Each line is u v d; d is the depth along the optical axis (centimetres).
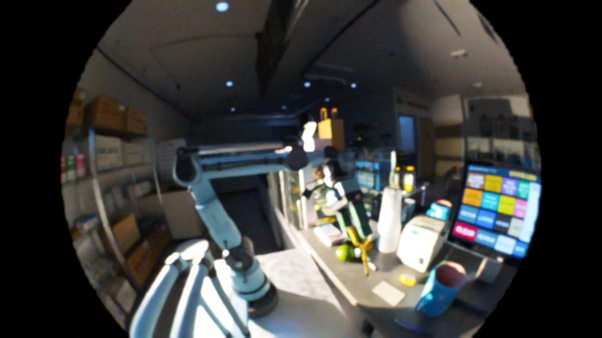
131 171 152.0
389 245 50.8
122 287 50.3
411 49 176.1
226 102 382.0
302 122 209.5
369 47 193.5
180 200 194.2
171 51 126.8
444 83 277.0
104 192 89.0
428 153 449.7
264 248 198.5
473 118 334.5
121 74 99.9
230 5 89.8
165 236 164.7
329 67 257.2
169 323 62.0
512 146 192.5
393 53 199.5
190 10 76.6
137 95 155.9
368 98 442.7
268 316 33.6
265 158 33.8
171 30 91.4
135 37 65.8
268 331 28.3
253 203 390.0
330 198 39.6
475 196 24.2
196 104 353.1
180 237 196.5
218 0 78.1
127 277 70.7
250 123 563.8
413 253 39.4
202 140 471.1
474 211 23.5
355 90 411.9
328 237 66.1
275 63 118.2
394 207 49.6
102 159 68.4
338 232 67.9
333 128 126.8
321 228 74.2
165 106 269.2
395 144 382.1
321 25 139.9
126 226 92.6
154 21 63.8
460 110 337.0
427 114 433.1
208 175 31.2
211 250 118.8
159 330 47.9
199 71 202.1
